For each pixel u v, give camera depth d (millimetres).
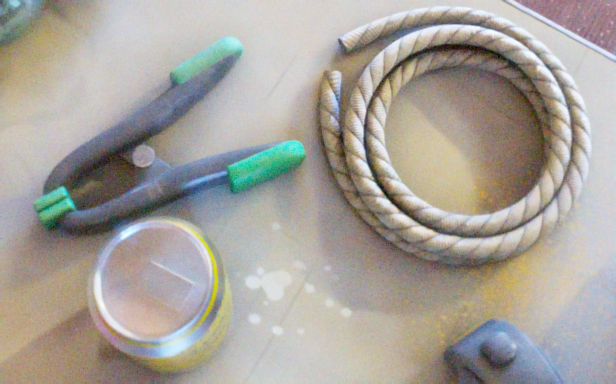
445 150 616
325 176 606
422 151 615
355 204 590
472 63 632
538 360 502
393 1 658
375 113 605
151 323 451
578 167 590
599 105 633
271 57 638
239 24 647
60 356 556
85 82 626
